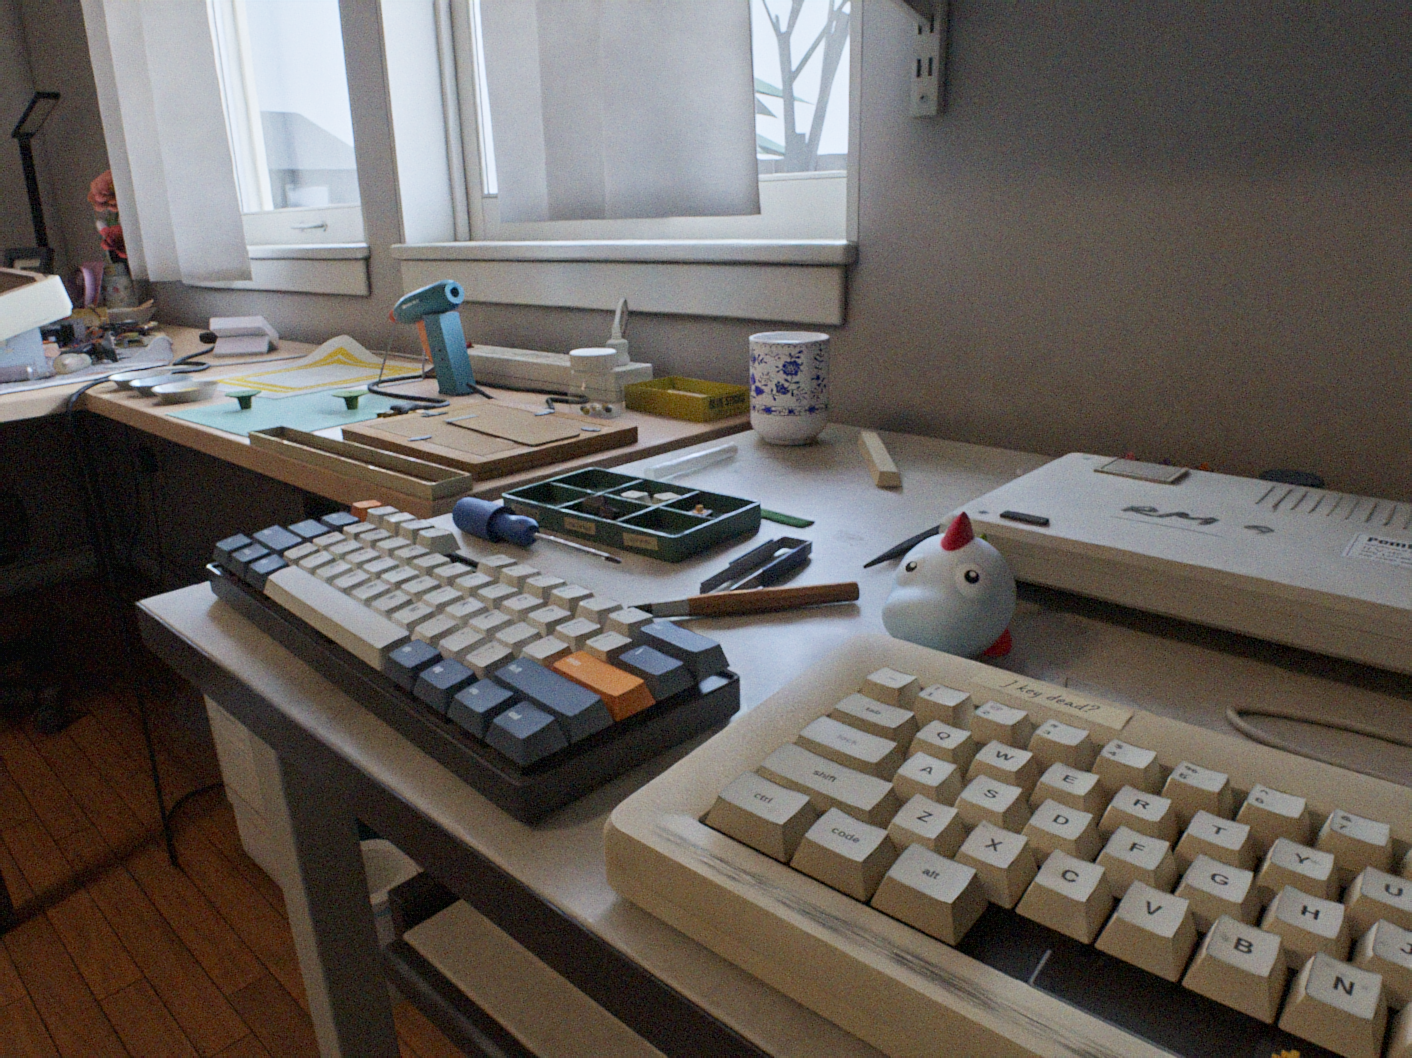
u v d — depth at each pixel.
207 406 1.022
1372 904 0.203
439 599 0.401
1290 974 0.201
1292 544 0.403
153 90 1.521
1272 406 0.651
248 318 1.438
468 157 1.350
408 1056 1.078
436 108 1.321
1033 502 0.470
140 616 0.482
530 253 1.120
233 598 0.457
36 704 1.791
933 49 0.732
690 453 0.763
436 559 0.448
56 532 2.572
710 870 0.235
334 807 0.522
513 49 0.949
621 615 0.375
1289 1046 0.185
